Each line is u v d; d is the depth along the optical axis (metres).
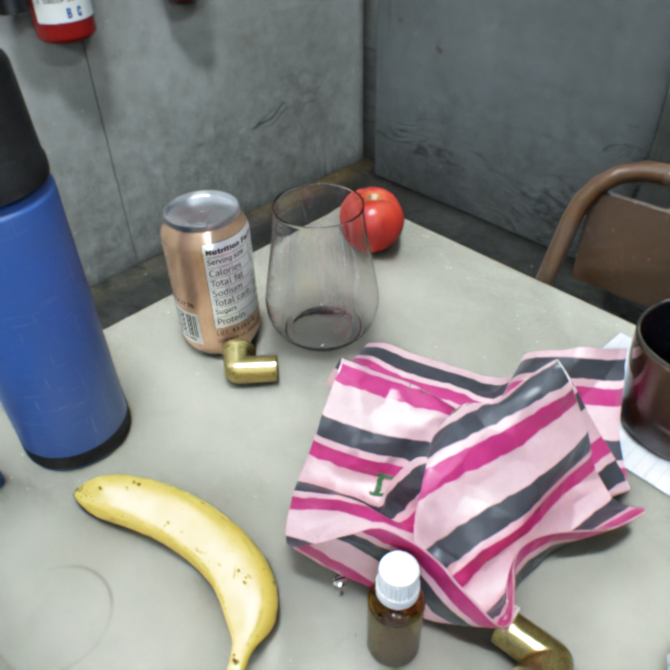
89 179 1.734
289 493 0.429
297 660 0.345
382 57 2.093
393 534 0.304
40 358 0.382
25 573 0.387
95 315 0.413
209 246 0.461
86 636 0.357
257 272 0.624
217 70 1.861
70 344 0.390
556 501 0.389
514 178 1.951
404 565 0.302
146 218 1.918
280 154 2.183
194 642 0.354
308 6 1.985
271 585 0.355
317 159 2.319
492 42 1.788
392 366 0.512
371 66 2.273
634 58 1.539
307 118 2.195
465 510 0.365
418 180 2.237
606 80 1.613
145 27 1.651
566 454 0.374
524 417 0.360
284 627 0.359
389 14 1.992
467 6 1.790
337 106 2.270
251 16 1.859
